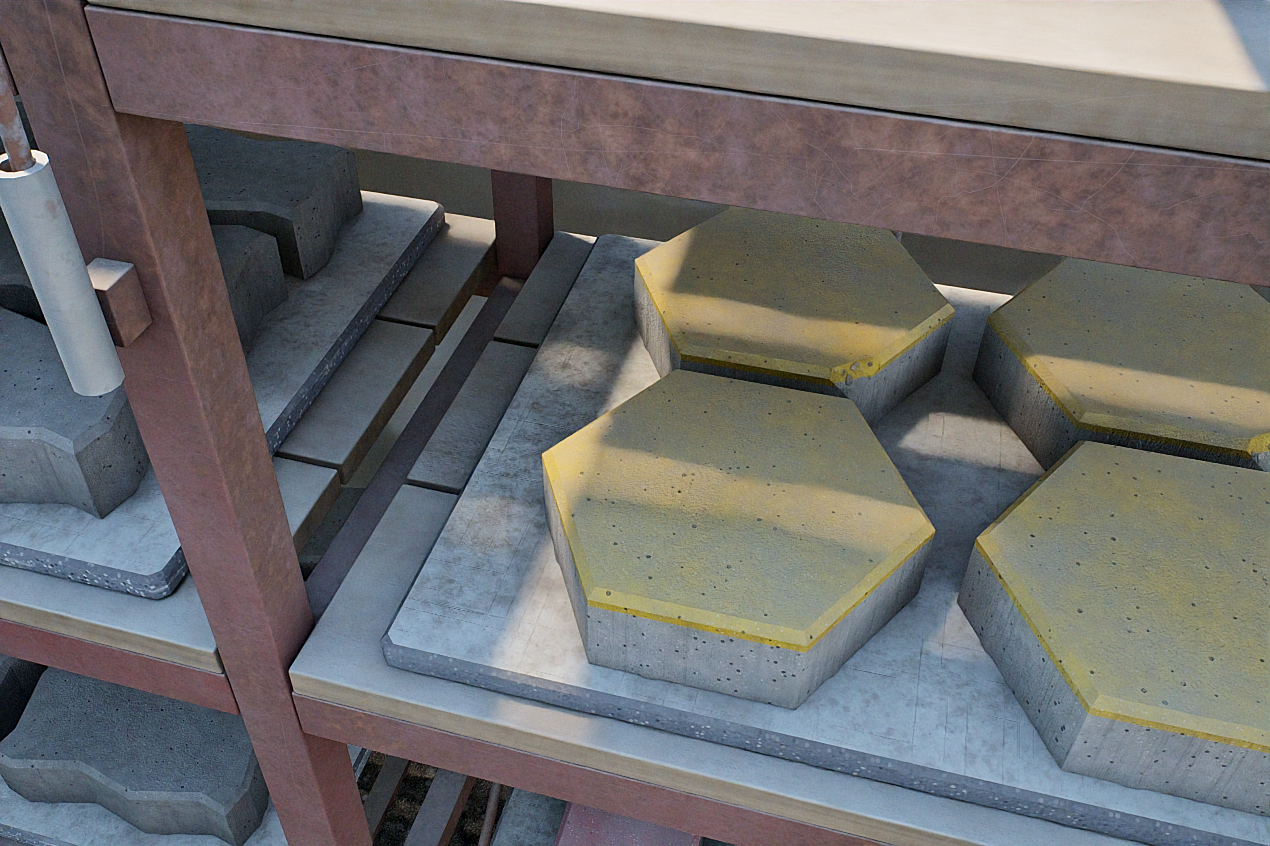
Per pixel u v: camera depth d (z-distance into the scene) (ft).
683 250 2.739
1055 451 2.412
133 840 3.206
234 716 3.283
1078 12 1.154
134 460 2.370
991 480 2.445
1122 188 1.123
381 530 2.401
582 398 2.629
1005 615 2.014
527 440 2.519
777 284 2.637
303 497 2.470
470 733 2.098
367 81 1.275
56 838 3.207
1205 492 2.144
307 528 2.445
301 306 2.883
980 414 2.606
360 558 2.342
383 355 2.844
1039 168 1.133
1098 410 2.317
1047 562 2.007
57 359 2.394
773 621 1.901
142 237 1.521
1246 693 1.806
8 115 1.303
